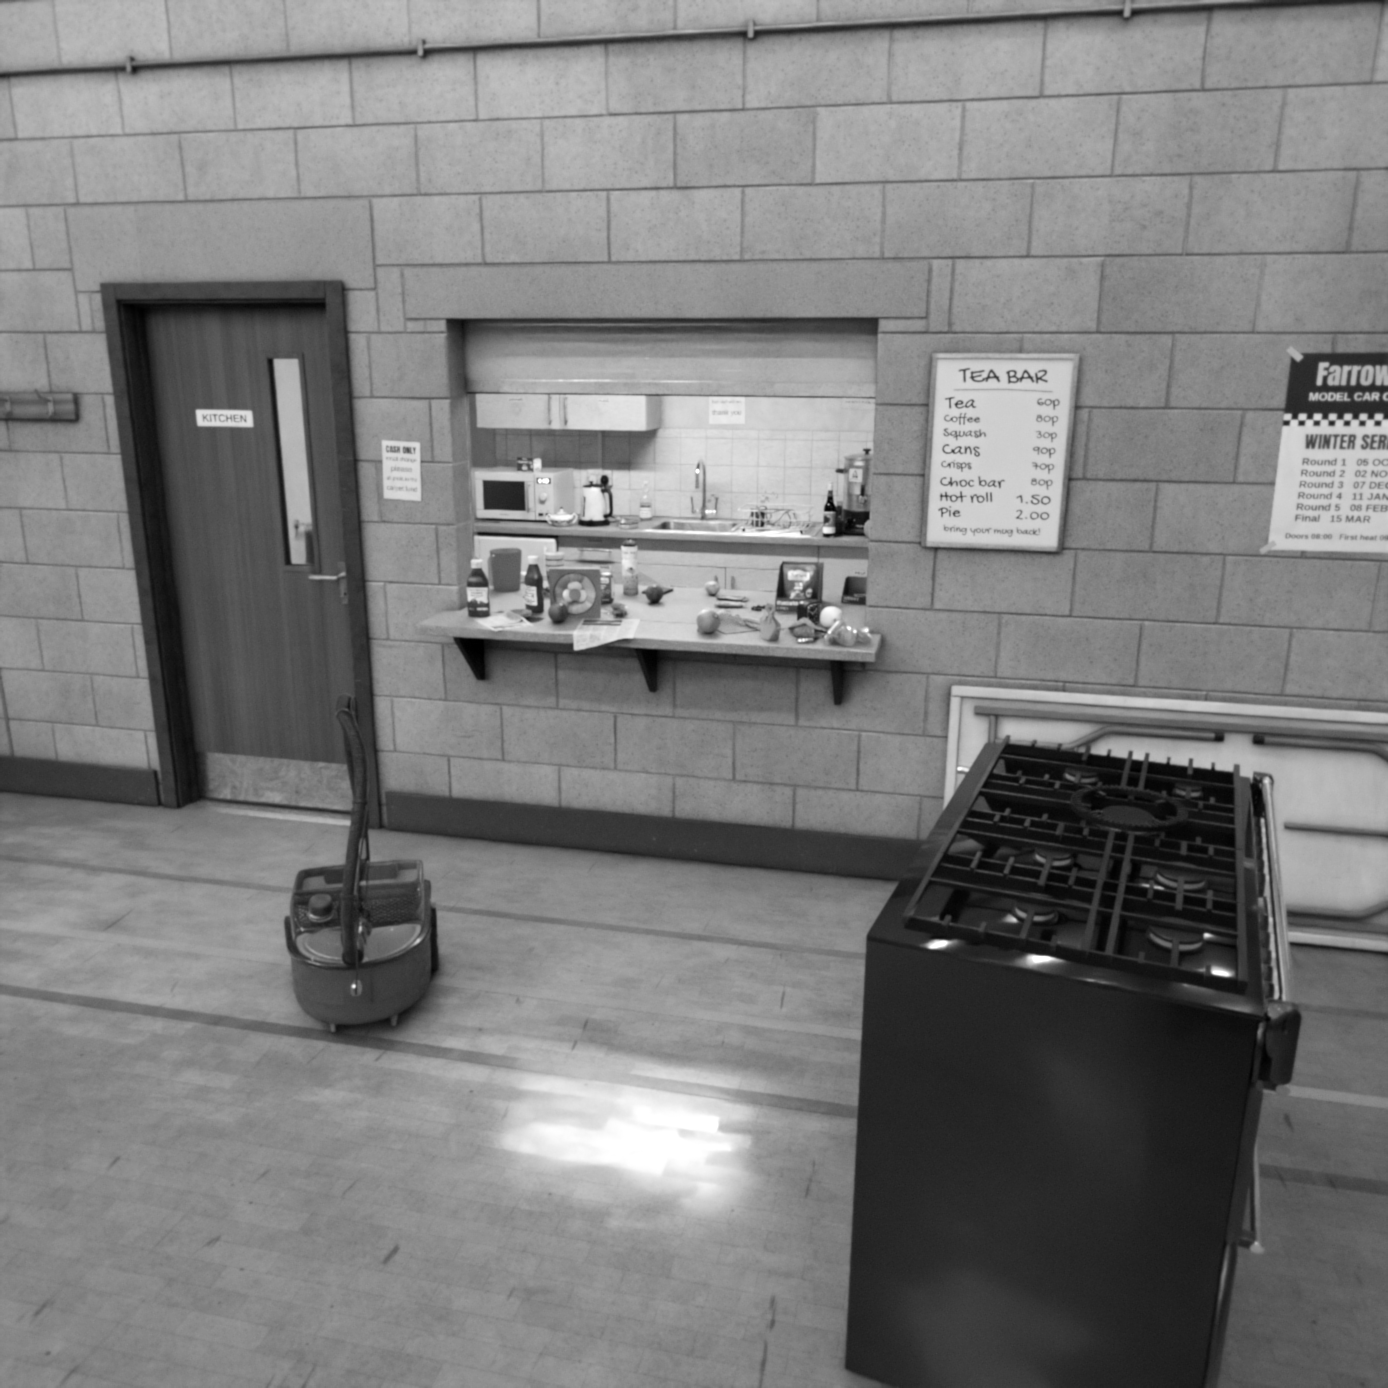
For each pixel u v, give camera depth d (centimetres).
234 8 396.6
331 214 407.6
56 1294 235.8
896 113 359.1
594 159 382.9
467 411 433.4
